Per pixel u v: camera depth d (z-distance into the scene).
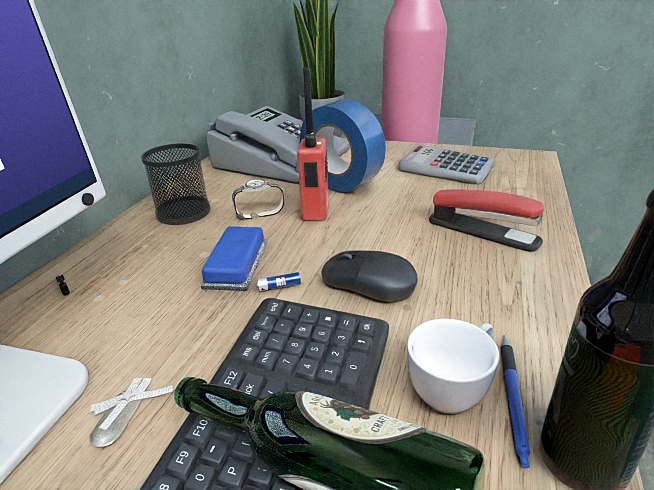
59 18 0.586
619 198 1.304
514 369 0.403
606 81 1.174
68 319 0.505
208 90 0.918
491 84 1.263
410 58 0.949
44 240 0.607
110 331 0.485
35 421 0.375
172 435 0.372
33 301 0.537
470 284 0.527
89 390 0.417
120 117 0.705
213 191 0.783
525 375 0.409
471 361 0.394
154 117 0.778
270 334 0.442
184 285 0.550
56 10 0.580
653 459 1.108
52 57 0.425
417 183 0.773
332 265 0.528
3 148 0.383
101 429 0.376
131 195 0.750
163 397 0.406
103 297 0.537
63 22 0.592
